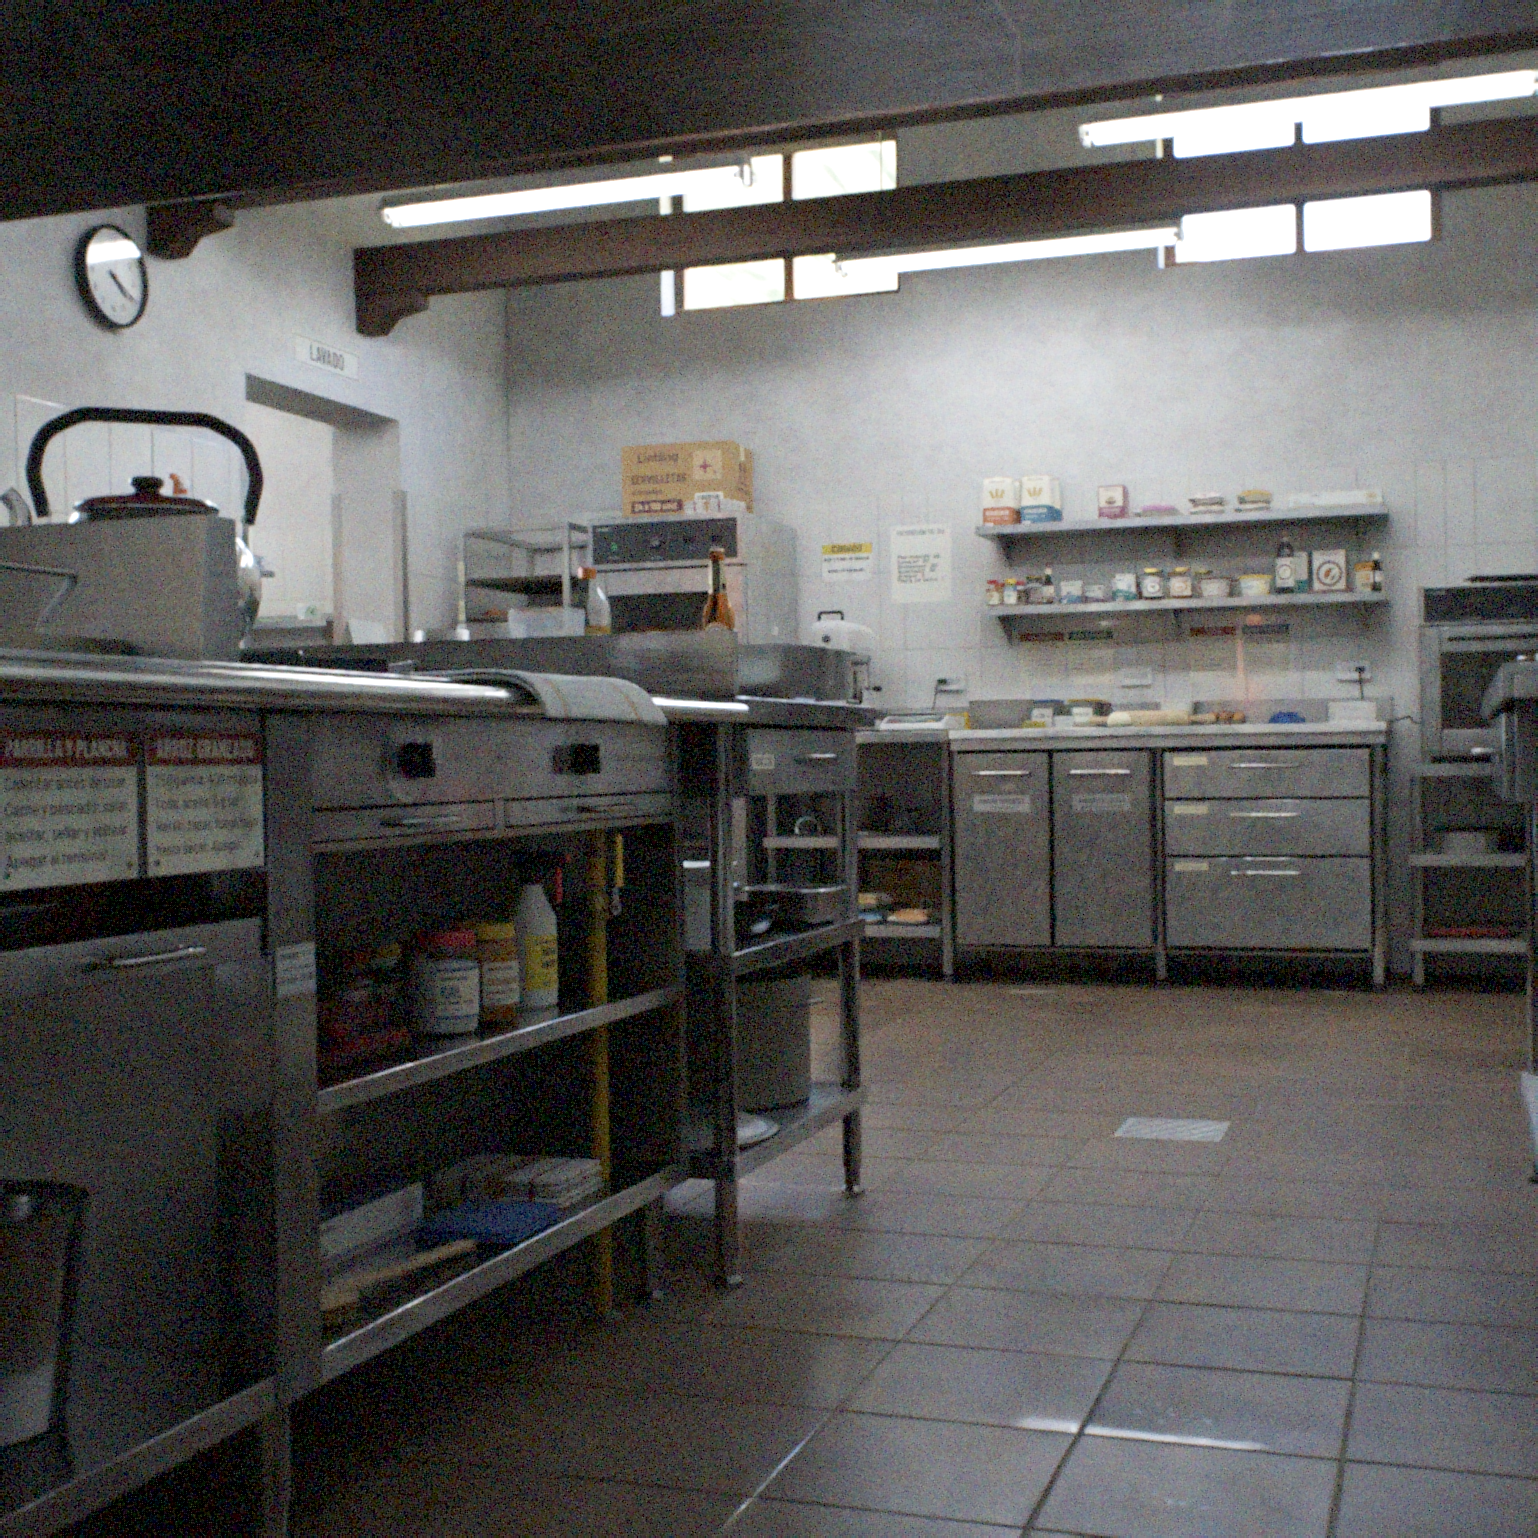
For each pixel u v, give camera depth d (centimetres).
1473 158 585.0
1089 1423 236.8
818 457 780.2
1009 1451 227.7
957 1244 325.2
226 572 188.7
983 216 633.8
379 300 707.3
